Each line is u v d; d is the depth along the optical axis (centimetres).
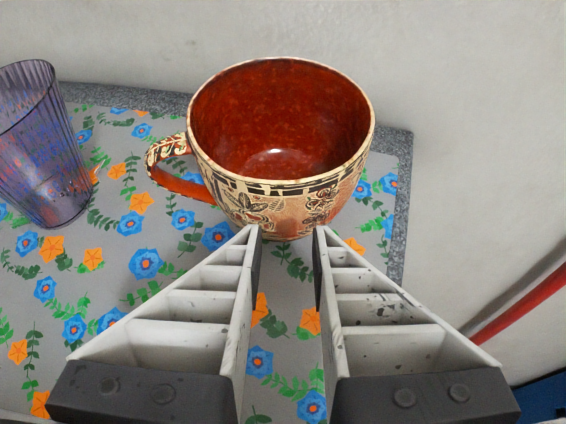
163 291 9.2
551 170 29.7
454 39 23.4
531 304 42.8
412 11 22.7
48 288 22.0
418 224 42.0
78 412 5.7
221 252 11.3
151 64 32.3
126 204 26.0
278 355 20.2
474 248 42.9
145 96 33.2
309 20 25.4
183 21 27.7
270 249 24.0
